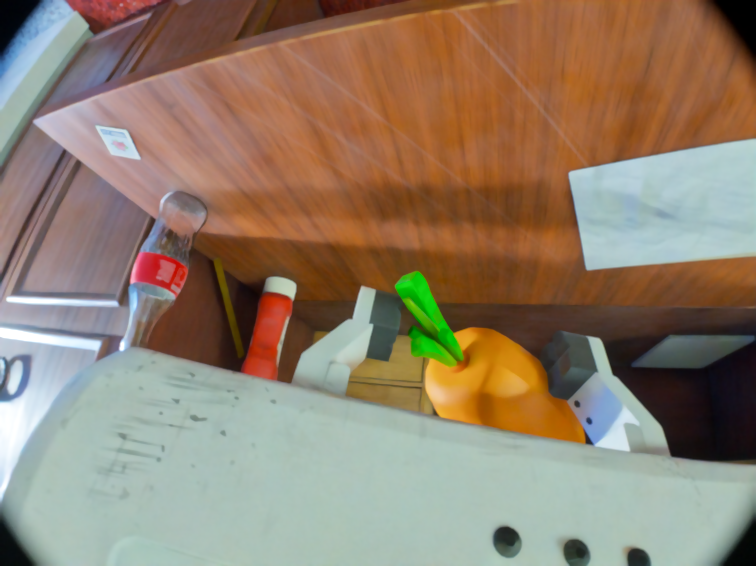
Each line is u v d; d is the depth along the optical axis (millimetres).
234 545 63
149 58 738
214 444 74
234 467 72
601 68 214
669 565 68
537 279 485
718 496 80
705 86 207
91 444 69
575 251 411
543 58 215
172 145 330
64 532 56
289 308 573
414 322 713
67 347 455
